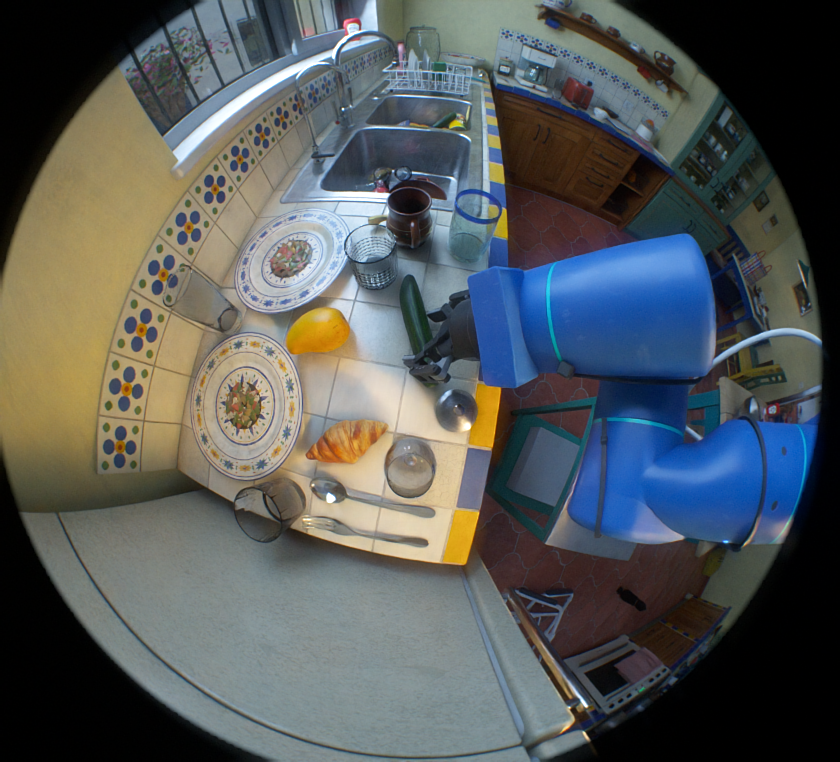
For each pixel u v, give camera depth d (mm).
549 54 517
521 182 1599
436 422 380
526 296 175
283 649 121
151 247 237
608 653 553
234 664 70
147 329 272
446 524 343
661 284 86
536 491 931
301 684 80
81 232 90
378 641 173
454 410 358
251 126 323
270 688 61
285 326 420
